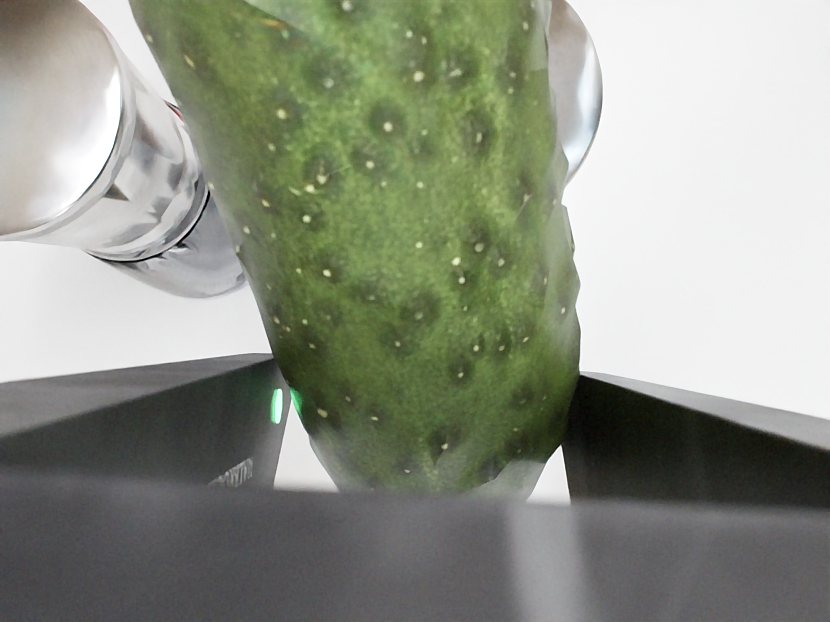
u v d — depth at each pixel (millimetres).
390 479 101
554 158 86
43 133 145
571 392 111
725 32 276
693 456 69
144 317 282
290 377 96
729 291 272
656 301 273
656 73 277
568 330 101
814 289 270
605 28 278
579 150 142
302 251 79
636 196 275
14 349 284
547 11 81
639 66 277
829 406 268
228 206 82
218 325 280
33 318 284
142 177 166
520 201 81
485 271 83
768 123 274
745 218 273
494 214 81
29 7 147
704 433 67
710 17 276
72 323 283
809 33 274
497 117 76
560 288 94
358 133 70
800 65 274
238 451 88
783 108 274
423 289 81
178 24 68
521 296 89
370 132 70
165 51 72
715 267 272
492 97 74
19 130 144
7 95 144
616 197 275
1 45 145
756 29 275
